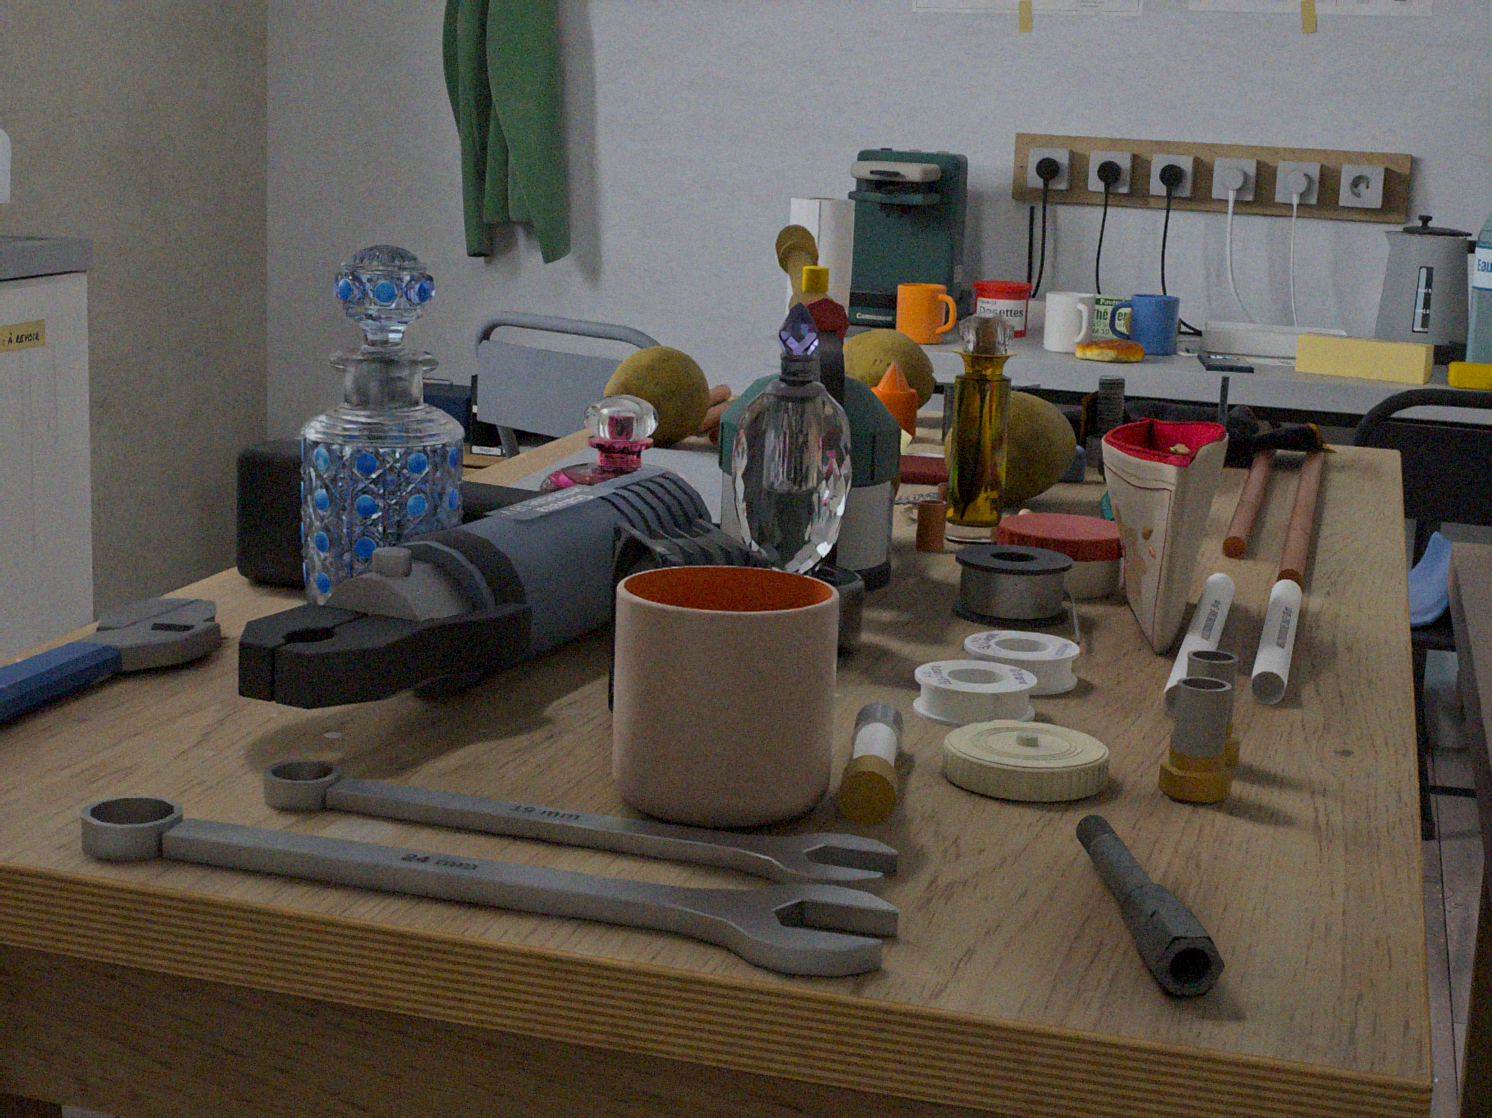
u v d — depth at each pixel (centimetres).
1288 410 337.8
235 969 69.0
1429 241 358.7
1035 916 70.2
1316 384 330.3
